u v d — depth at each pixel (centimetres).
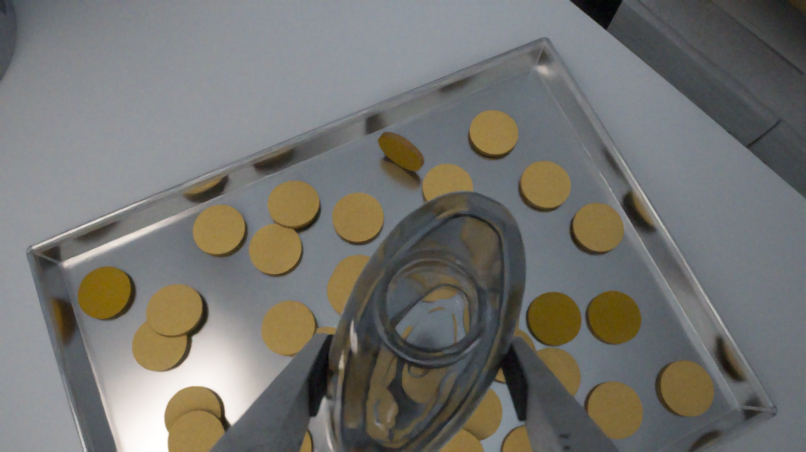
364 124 44.4
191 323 39.8
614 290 42.2
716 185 44.9
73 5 48.7
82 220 43.0
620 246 43.2
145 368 39.2
